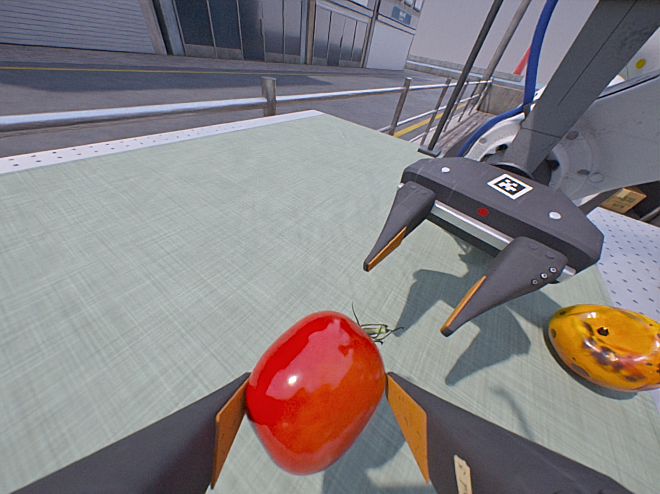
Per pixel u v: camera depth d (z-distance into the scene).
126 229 0.276
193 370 0.177
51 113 0.466
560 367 0.223
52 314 0.192
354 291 0.256
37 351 0.172
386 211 0.395
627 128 0.136
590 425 0.189
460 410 0.069
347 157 0.557
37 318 0.188
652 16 0.099
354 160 0.549
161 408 0.157
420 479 0.150
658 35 0.213
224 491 0.134
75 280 0.218
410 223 0.155
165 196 0.336
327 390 0.080
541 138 0.144
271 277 0.254
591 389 0.211
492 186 0.153
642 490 0.162
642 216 2.162
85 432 0.144
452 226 0.176
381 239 0.148
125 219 0.288
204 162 0.432
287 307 0.229
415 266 0.301
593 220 0.494
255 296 0.233
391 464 0.153
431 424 0.067
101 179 0.344
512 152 0.158
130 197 0.322
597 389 0.212
